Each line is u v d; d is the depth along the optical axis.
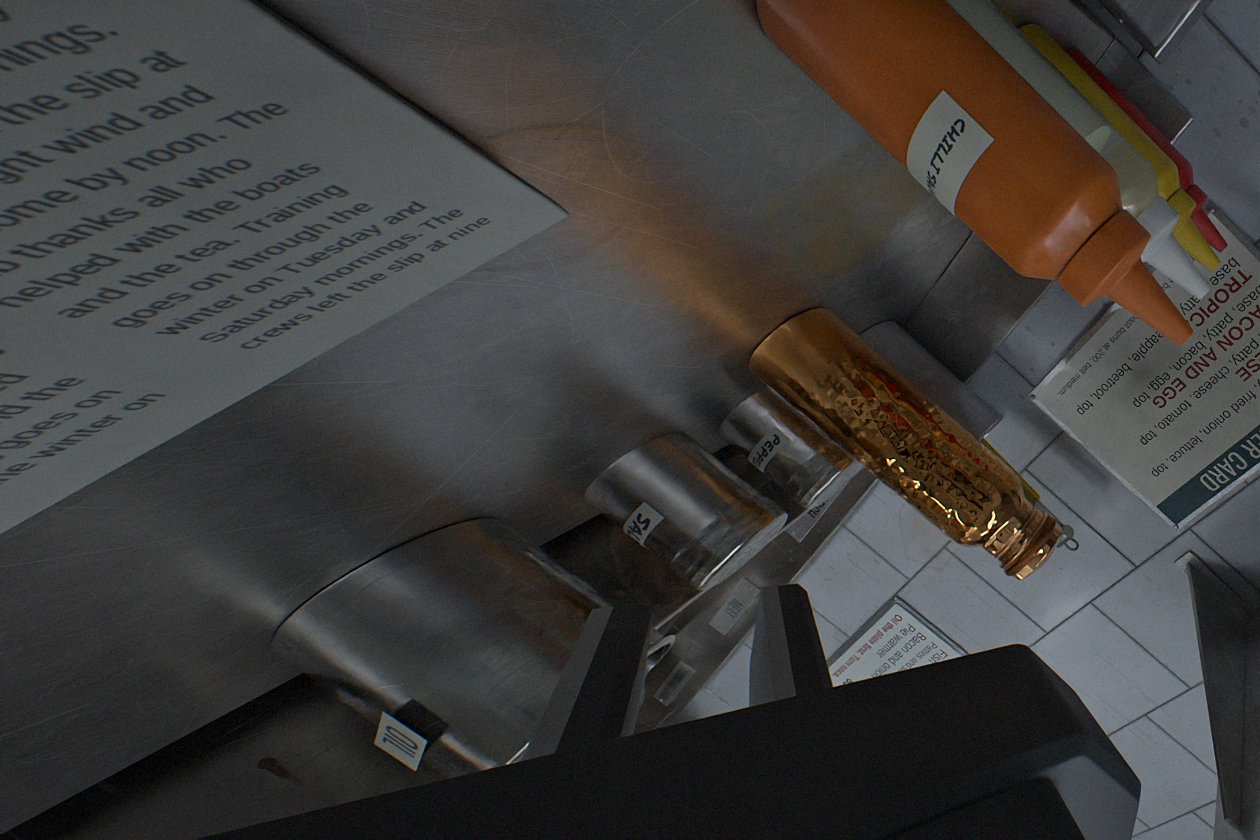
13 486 0.125
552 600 0.276
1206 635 0.616
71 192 0.099
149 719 0.217
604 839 0.052
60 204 0.100
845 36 0.185
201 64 0.100
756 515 0.378
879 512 0.768
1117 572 0.724
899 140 0.198
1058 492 0.694
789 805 0.059
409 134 0.131
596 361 0.265
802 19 0.186
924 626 0.833
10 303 0.104
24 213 0.097
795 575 0.752
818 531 0.709
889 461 0.398
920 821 0.062
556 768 0.058
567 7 0.149
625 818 0.054
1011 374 0.642
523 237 0.173
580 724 0.076
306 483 0.194
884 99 0.191
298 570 0.219
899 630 0.848
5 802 0.195
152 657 0.198
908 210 0.411
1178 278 0.303
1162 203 0.291
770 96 0.227
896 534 0.778
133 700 0.205
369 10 0.121
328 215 0.131
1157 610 0.735
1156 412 0.617
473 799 0.053
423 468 0.231
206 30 0.097
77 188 0.100
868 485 0.661
